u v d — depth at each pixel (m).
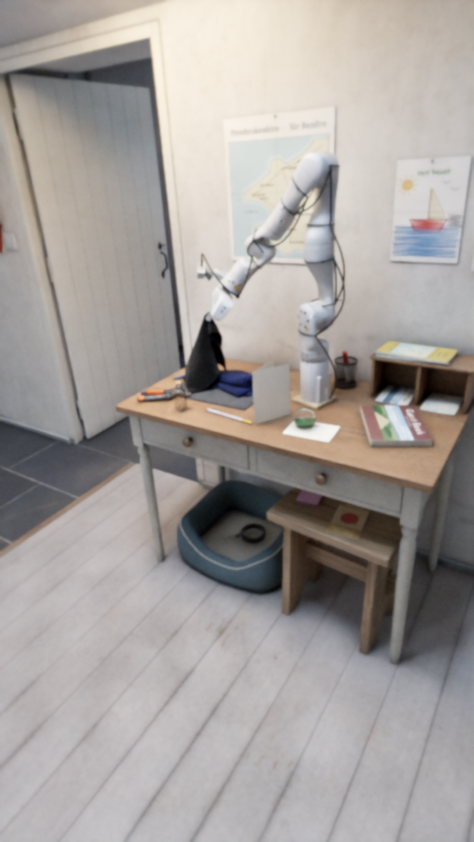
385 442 1.460
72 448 3.116
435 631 1.776
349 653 1.718
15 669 1.740
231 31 1.668
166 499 2.577
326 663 1.689
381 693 1.584
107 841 1.277
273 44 1.616
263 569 1.905
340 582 2.006
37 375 3.075
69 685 1.673
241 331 2.134
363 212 1.676
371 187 1.632
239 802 1.338
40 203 2.592
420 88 1.454
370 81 1.514
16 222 2.616
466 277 1.589
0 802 1.372
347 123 1.593
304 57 1.583
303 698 1.584
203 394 1.867
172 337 3.687
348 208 1.697
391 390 1.802
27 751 1.489
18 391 3.263
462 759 1.399
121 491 2.666
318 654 1.721
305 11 1.531
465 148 1.455
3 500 2.657
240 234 1.947
